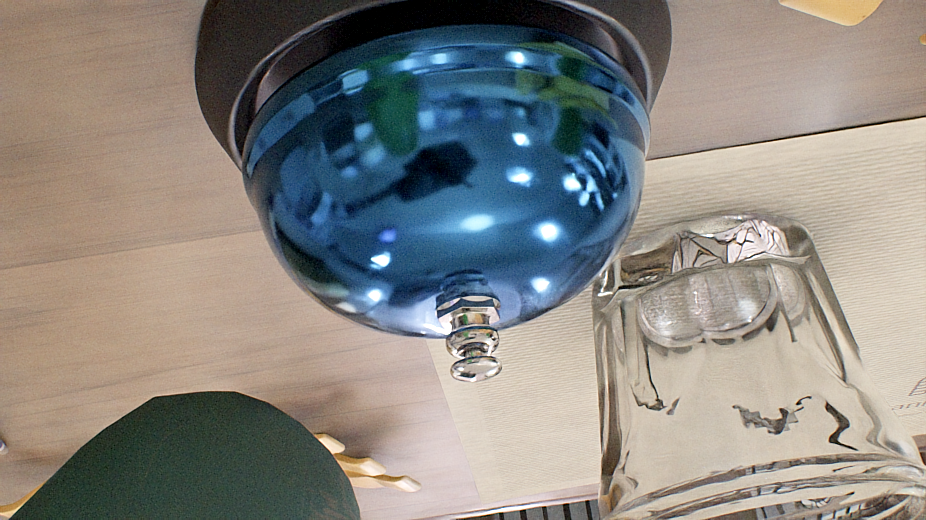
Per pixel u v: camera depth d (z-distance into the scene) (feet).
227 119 0.617
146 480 0.305
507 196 0.541
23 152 0.704
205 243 0.838
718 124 0.775
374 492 1.511
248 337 1.002
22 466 1.241
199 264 0.866
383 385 1.151
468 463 1.442
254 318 0.967
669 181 0.837
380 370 1.112
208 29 0.598
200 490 0.305
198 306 0.933
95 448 0.321
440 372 1.134
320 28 0.557
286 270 0.617
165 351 1.007
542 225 0.555
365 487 1.398
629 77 0.590
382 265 0.563
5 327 0.924
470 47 0.537
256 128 0.583
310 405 1.178
